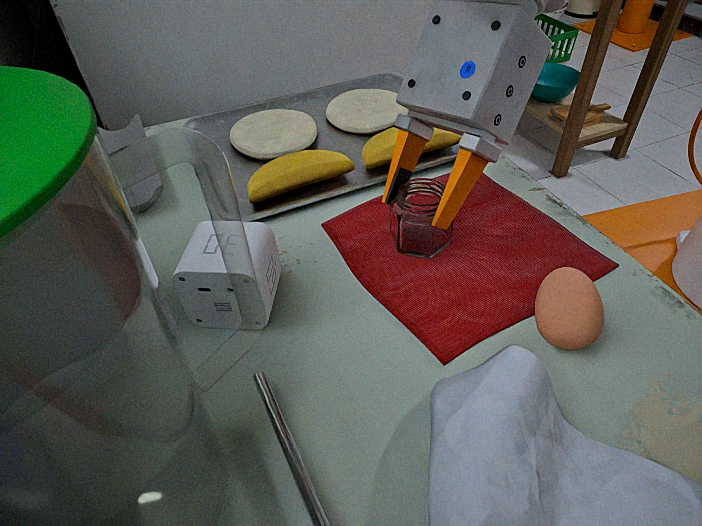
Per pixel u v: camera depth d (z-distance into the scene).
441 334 0.342
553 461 0.263
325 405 0.309
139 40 0.620
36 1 0.919
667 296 0.364
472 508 0.228
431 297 0.368
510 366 0.262
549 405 0.267
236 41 0.669
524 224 0.424
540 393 0.259
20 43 0.693
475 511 0.227
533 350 0.334
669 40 1.680
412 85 0.363
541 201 0.453
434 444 0.261
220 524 0.260
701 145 2.063
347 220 0.437
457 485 0.235
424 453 0.284
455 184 0.352
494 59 0.320
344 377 0.323
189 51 0.652
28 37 0.755
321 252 0.412
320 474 0.278
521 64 0.338
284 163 0.458
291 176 0.455
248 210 0.452
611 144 2.092
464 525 0.224
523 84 0.350
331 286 0.384
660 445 0.282
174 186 0.491
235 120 0.580
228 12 0.642
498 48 0.318
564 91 1.960
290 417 0.304
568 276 0.309
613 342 0.336
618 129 1.904
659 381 0.313
